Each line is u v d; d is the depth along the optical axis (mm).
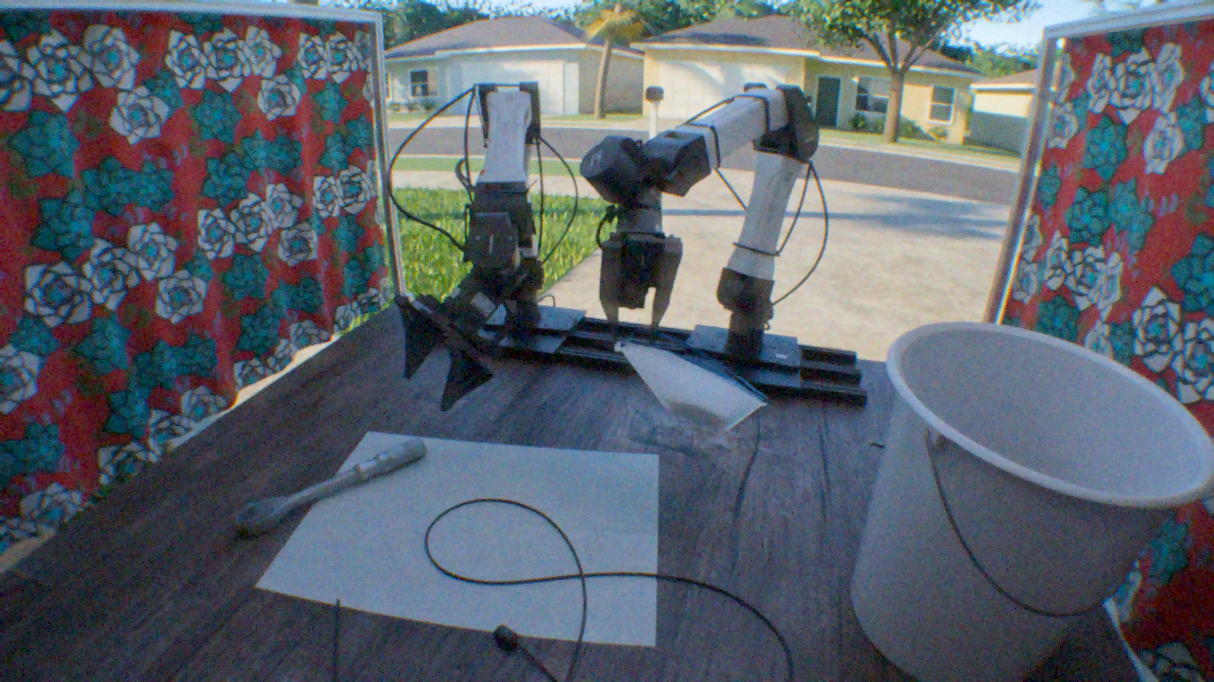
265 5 709
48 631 400
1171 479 330
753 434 782
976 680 384
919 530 386
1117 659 401
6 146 439
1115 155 576
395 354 987
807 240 4801
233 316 816
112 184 572
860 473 696
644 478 694
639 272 647
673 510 641
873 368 964
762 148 828
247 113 762
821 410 838
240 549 542
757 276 852
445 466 704
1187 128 426
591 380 918
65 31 475
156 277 658
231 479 647
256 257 832
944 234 5324
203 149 707
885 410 835
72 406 557
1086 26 573
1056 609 326
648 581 542
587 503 650
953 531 355
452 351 614
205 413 768
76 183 525
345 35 936
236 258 804
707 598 521
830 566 553
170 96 623
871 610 458
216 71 696
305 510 610
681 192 677
